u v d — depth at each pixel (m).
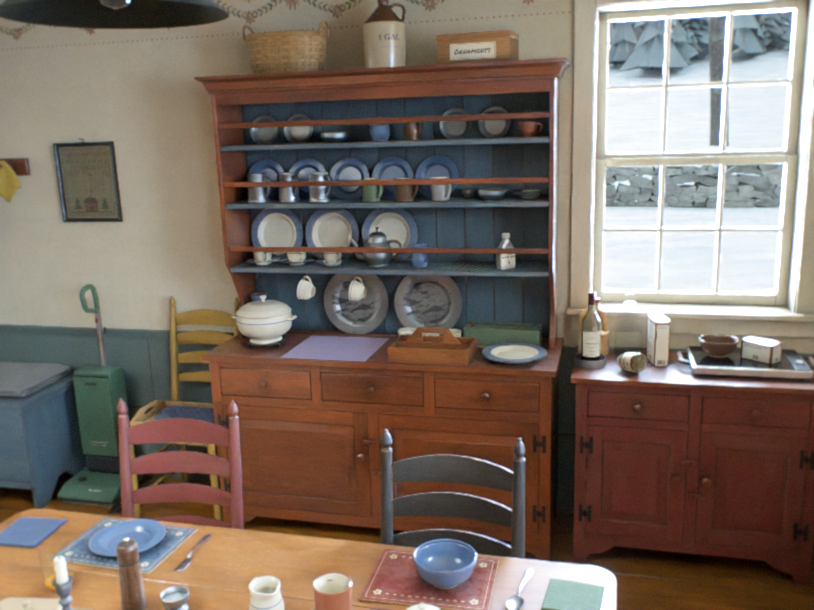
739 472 3.067
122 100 3.832
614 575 3.215
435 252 3.343
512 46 3.141
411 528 3.431
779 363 3.075
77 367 4.255
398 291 3.659
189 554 2.029
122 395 4.071
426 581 1.837
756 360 3.108
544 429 3.177
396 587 1.861
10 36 3.904
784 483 3.042
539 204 3.187
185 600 1.791
